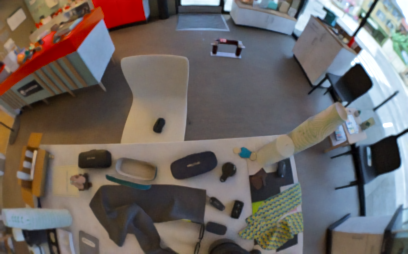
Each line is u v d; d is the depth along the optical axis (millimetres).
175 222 428
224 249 306
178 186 478
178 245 393
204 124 1410
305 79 1821
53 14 1209
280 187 488
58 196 397
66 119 1341
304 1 1677
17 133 1136
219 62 1782
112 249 353
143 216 410
